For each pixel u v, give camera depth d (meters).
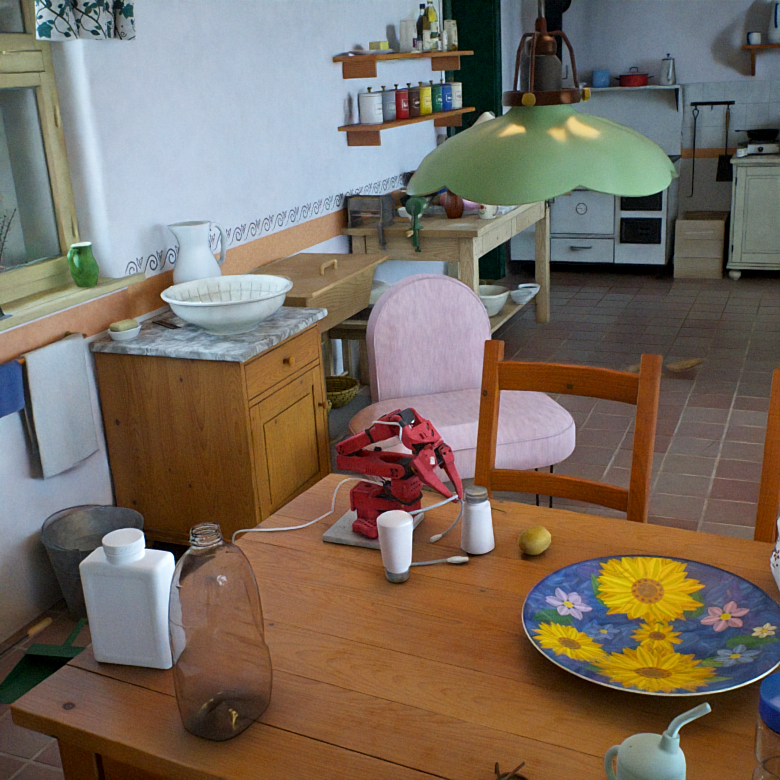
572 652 1.330
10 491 2.930
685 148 7.233
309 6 4.376
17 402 2.819
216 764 1.200
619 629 1.407
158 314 3.488
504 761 1.178
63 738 1.301
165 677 1.377
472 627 1.458
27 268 3.087
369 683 1.340
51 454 2.970
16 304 2.996
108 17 3.056
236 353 2.964
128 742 1.248
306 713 1.285
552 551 1.666
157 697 1.334
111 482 3.359
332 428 3.995
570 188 0.871
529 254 7.294
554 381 2.203
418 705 1.289
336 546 1.724
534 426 3.291
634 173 0.889
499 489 2.267
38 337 2.987
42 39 2.821
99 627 1.396
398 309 3.618
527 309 6.423
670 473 3.855
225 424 3.083
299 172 4.407
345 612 1.516
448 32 5.659
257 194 4.091
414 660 1.385
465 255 4.668
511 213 5.052
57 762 2.413
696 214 7.319
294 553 1.707
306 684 1.345
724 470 3.853
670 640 1.375
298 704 1.304
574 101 0.946
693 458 3.980
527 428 3.284
